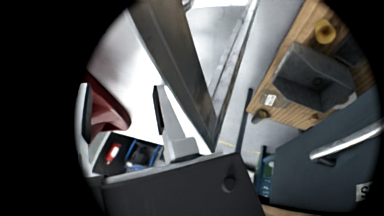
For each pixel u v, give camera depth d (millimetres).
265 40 798
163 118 73
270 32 748
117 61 76
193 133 154
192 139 74
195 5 588
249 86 1171
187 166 54
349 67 547
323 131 182
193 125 136
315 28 436
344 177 128
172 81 91
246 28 359
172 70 89
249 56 923
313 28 465
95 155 2165
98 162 2275
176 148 67
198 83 135
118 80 95
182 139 70
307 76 658
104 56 74
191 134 159
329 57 538
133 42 61
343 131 148
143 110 132
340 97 562
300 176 202
